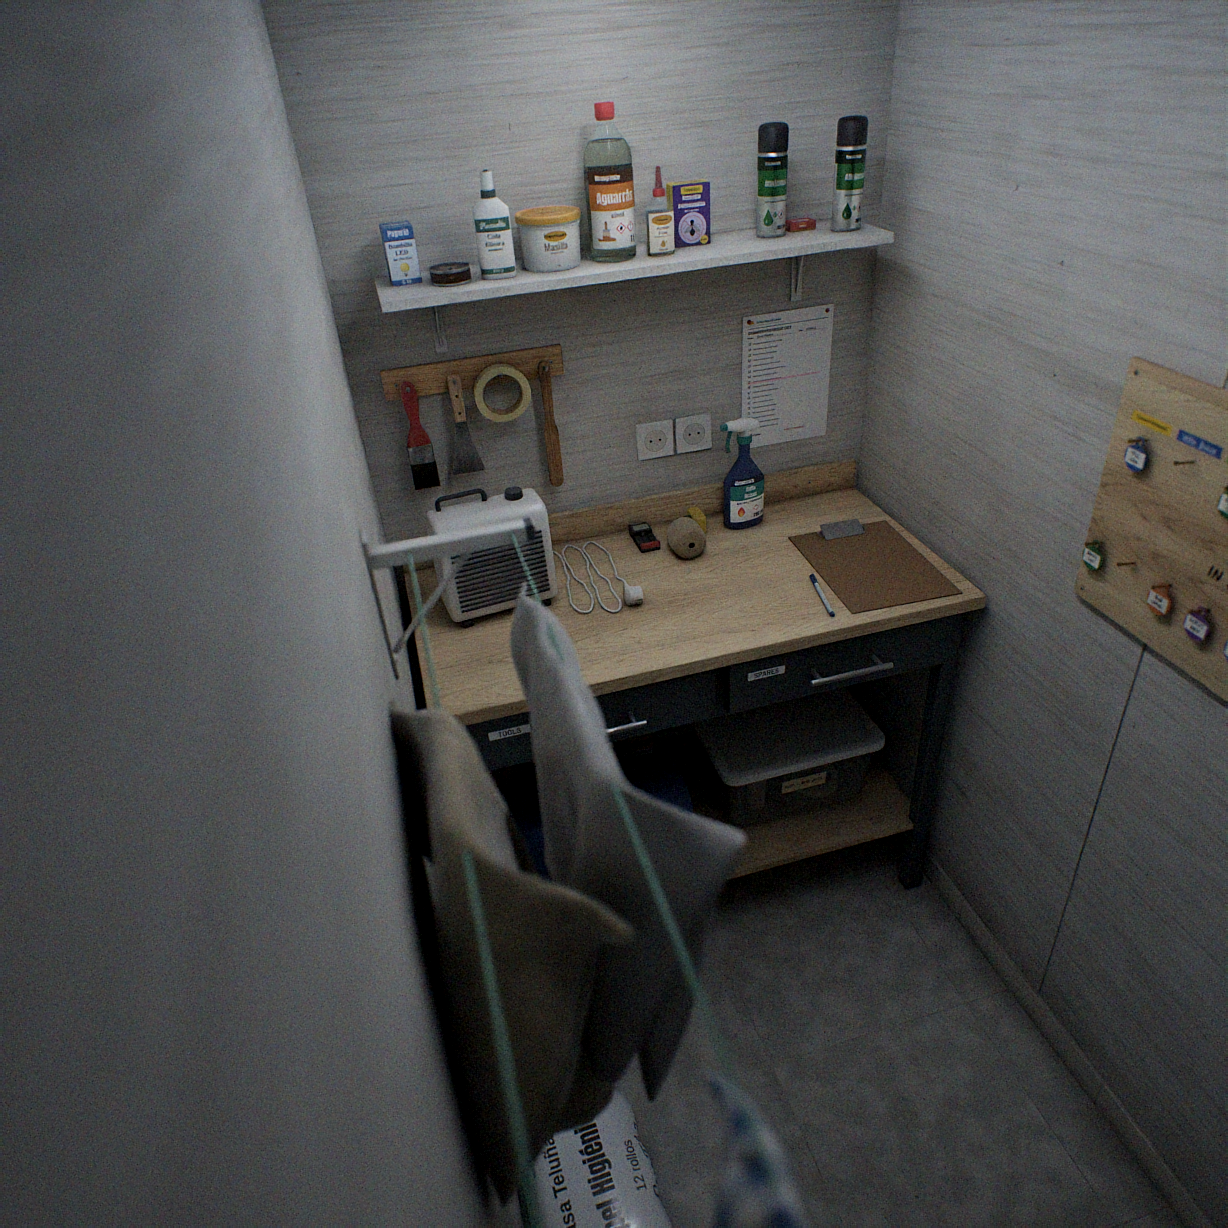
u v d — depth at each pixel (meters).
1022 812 1.836
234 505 0.345
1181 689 1.374
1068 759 1.663
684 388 1.970
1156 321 1.283
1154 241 1.259
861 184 1.702
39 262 0.191
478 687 1.627
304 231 1.276
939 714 1.952
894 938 2.137
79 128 0.243
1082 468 1.479
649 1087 0.903
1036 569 1.640
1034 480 1.597
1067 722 1.644
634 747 2.288
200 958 0.199
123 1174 0.142
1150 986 1.577
